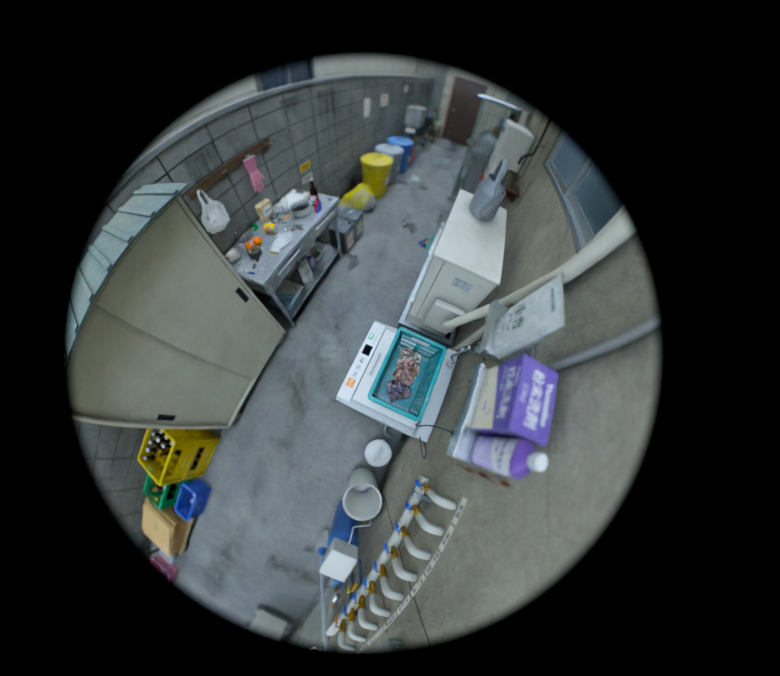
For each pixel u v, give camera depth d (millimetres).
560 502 229
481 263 752
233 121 783
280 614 1090
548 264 556
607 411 218
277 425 1772
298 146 1441
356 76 1212
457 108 3064
